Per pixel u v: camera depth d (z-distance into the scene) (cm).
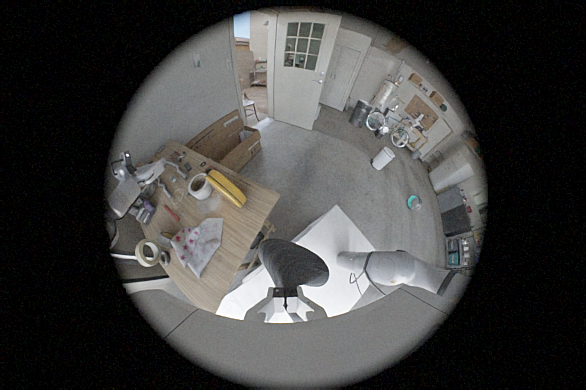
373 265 23.0
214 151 104.0
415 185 190.3
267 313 5.3
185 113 54.0
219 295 23.2
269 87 141.4
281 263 11.4
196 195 32.1
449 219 134.6
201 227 31.4
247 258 93.3
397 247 115.6
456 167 115.9
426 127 190.6
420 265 13.6
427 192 195.2
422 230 135.1
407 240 122.1
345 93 231.7
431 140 213.6
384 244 115.9
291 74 109.5
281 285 8.6
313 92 127.4
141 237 31.2
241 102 104.5
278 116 190.0
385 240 118.5
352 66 152.1
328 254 45.3
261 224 35.8
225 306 28.9
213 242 29.4
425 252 115.1
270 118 201.8
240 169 134.6
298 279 8.7
